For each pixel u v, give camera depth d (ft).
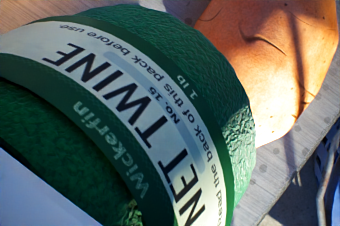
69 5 1.710
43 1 1.705
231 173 0.607
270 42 1.469
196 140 0.565
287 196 4.875
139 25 0.641
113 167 0.499
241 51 1.476
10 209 0.300
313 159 4.785
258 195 1.825
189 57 0.635
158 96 0.555
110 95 0.525
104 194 0.485
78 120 0.493
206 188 0.564
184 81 0.588
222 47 1.494
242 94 0.671
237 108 0.657
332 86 1.785
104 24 0.603
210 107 0.614
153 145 0.523
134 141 0.512
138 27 0.636
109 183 0.492
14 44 0.554
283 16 1.469
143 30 0.633
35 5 1.705
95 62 0.545
